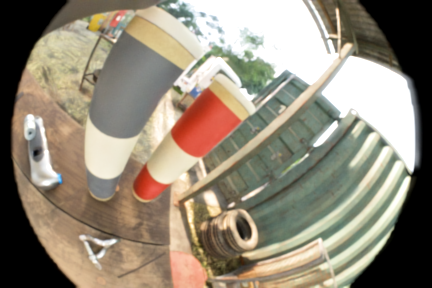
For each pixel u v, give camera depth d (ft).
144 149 4.185
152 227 0.490
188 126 0.356
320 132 3.674
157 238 0.456
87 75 2.595
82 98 2.650
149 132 5.064
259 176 5.080
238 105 0.314
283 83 5.132
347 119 2.674
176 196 3.775
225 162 3.014
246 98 0.302
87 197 0.312
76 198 0.252
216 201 5.134
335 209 1.949
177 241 2.486
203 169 6.323
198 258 2.369
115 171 0.293
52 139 0.233
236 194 5.348
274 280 1.647
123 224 0.381
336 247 1.054
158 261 0.342
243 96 0.297
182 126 0.367
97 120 0.165
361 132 2.019
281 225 3.071
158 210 0.605
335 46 2.019
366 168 1.525
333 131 3.125
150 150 4.409
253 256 2.893
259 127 5.577
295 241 2.309
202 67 16.957
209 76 20.976
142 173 0.490
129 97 0.165
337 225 1.567
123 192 0.511
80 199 0.270
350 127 2.557
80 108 2.442
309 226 2.352
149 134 4.978
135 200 0.538
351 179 1.907
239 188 5.507
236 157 2.822
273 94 5.093
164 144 0.409
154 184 0.472
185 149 0.380
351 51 1.060
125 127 0.206
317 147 3.503
